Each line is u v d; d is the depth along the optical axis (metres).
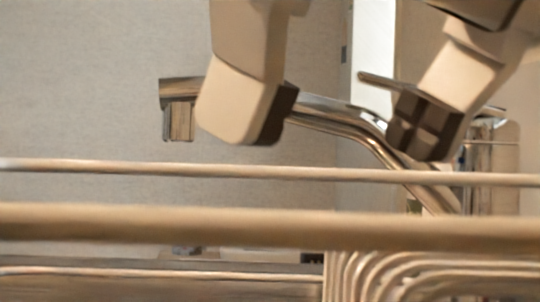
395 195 2.099
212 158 3.282
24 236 0.214
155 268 1.397
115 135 3.275
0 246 3.268
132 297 1.388
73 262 1.430
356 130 1.030
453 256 0.423
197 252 2.895
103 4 3.273
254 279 0.608
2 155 3.267
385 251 0.216
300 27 3.287
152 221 0.214
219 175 0.608
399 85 1.030
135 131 3.276
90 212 0.214
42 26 3.268
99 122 3.274
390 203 2.220
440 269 0.393
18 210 0.214
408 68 2.056
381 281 0.610
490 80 0.405
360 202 2.691
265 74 0.324
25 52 3.267
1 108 3.266
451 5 0.356
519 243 0.215
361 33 2.870
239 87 0.331
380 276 0.424
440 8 0.391
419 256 0.423
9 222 0.213
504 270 0.394
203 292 1.390
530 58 1.241
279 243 0.215
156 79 3.277
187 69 3.279
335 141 3.291
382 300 0.394
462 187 1.030
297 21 3.287
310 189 3.289
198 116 0.338
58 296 1.386
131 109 3.276
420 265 0.393
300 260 2.618
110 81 3.274
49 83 3.270
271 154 3.286
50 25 3.269
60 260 1.448
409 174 0.611
